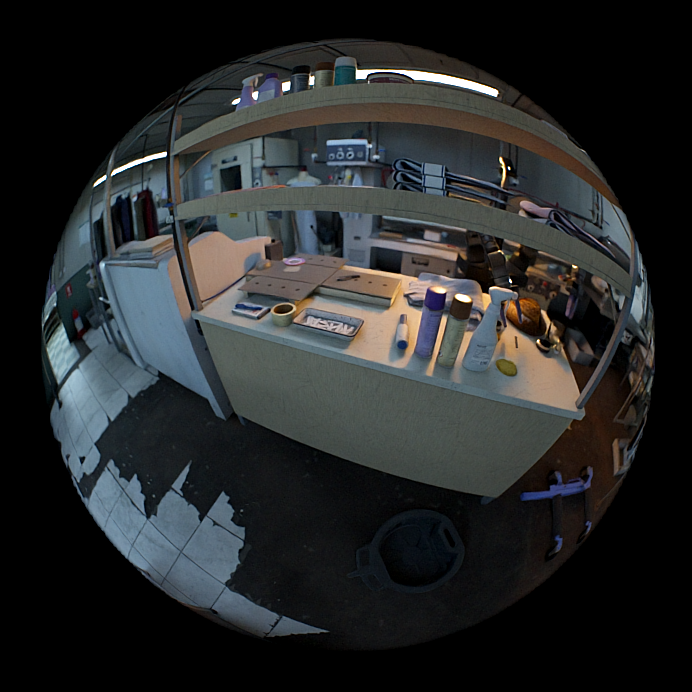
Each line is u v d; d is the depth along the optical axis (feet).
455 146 7.885
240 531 3.459
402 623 2.043
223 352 3.881
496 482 3.275
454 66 2.655
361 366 2.903
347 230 10.310
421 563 3.077
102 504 2.688
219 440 4.984
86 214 6.024
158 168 9.911
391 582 2.521
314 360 3.140
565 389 2.288
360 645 1.544
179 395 5.908
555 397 2.208
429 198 1.664
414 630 1.819
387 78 1.229
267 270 4.348
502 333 3.182
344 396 3.321
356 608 2.418
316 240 10.504
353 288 3.731
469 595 2.307
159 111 3.337
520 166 7.119
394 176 1.803
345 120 1.974
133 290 4.278
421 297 3.657
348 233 10.375
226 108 6.969
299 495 4.170
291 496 4.145
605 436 4.343
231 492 4.081
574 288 2.541
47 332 7.457
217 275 4.204
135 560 1.877
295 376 3.473
